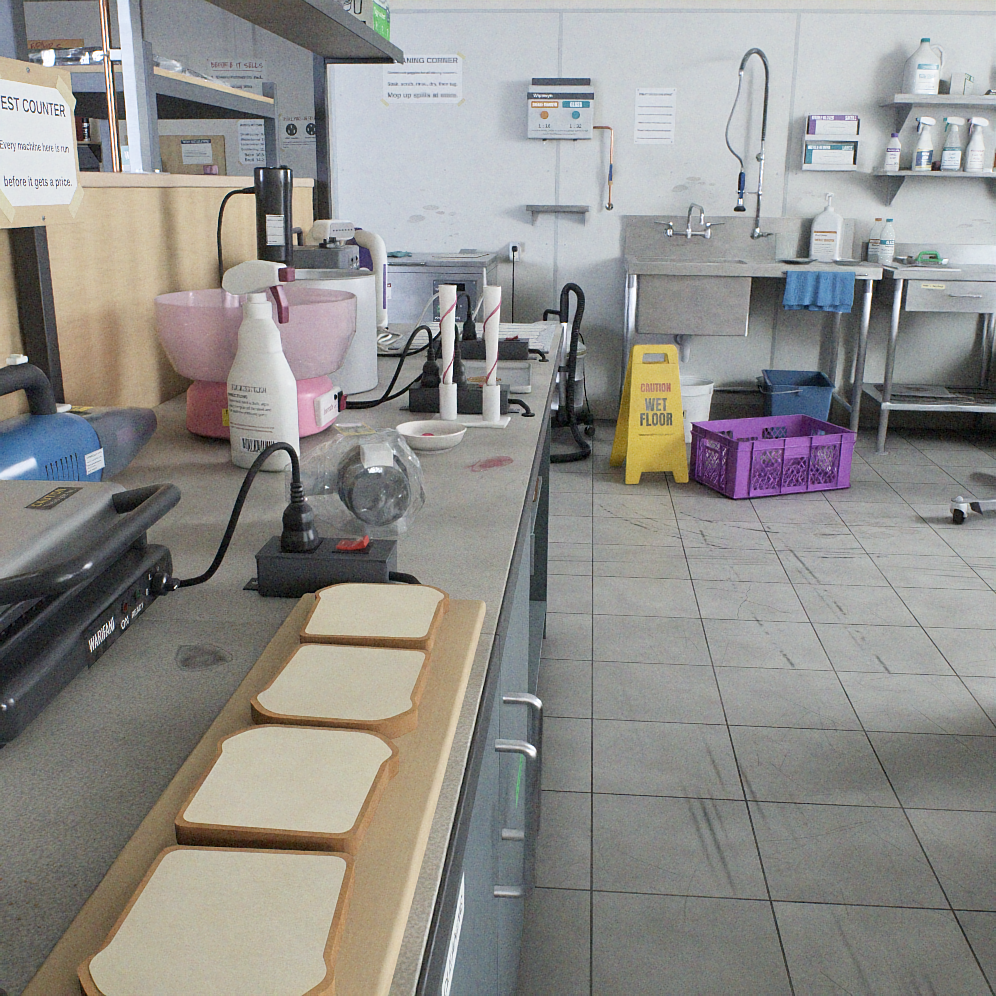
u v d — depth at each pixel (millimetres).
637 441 4576
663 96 5348
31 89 1228
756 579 3482
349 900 506
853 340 5627
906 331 5589
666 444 4592
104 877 527
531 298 5708
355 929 492
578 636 3029
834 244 5268
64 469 1103
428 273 5048
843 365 5670
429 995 492
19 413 1318
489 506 1196
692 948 1781
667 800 2218
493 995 1039
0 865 555
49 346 1306
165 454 1414
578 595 3333
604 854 2035
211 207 1964
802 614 3197
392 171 5575
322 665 734
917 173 5093
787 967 1737
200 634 849
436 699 716
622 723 2538
